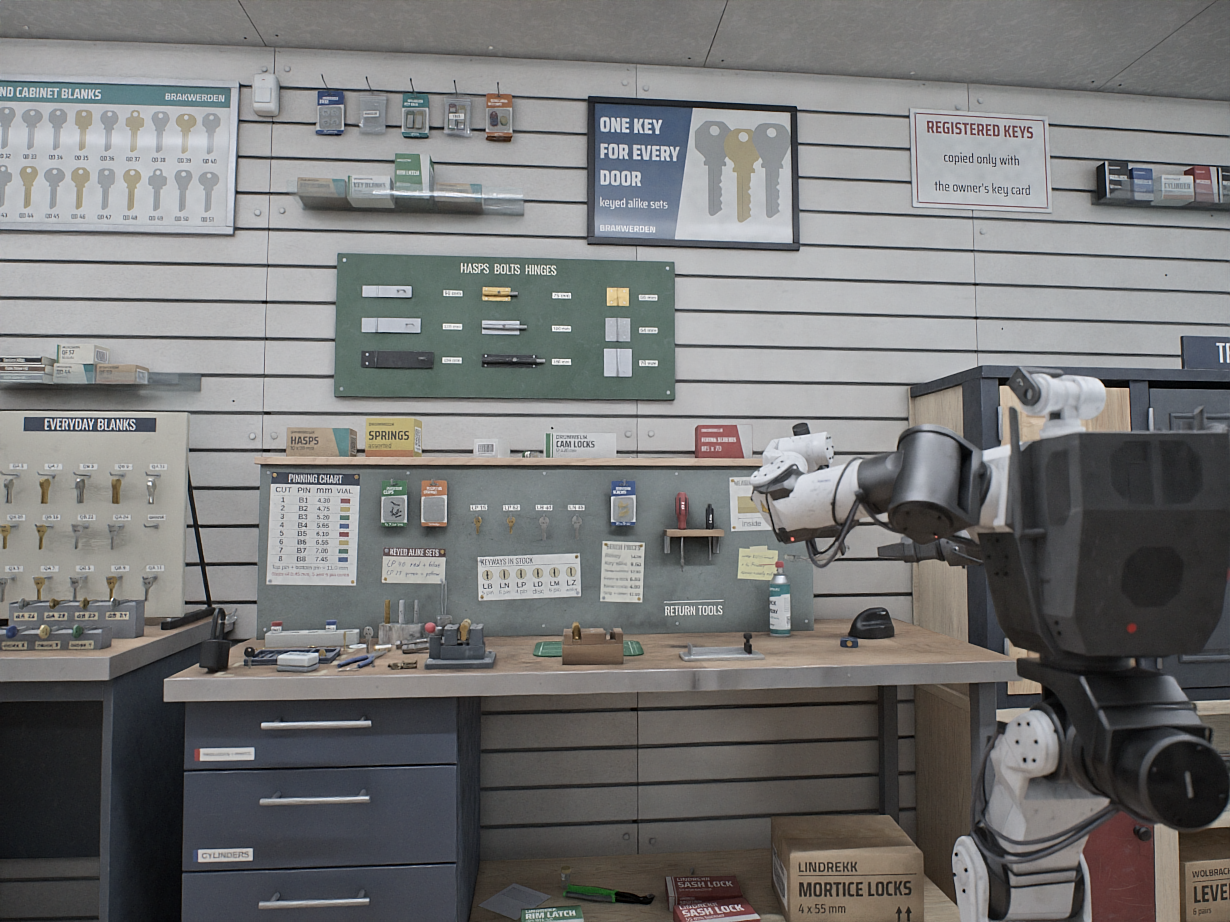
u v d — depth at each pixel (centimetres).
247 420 208.2
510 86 220.5
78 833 193.5
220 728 149.2
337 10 198.6
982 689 165.2
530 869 199.4
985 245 231.4
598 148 221.0
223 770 149.4
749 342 222.7
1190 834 210.0
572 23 204.9
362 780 151.1
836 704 220.0
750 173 224.9
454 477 193.7
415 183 206.1
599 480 197.1
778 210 225.0
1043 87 235.8
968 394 193.3
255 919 147.7
